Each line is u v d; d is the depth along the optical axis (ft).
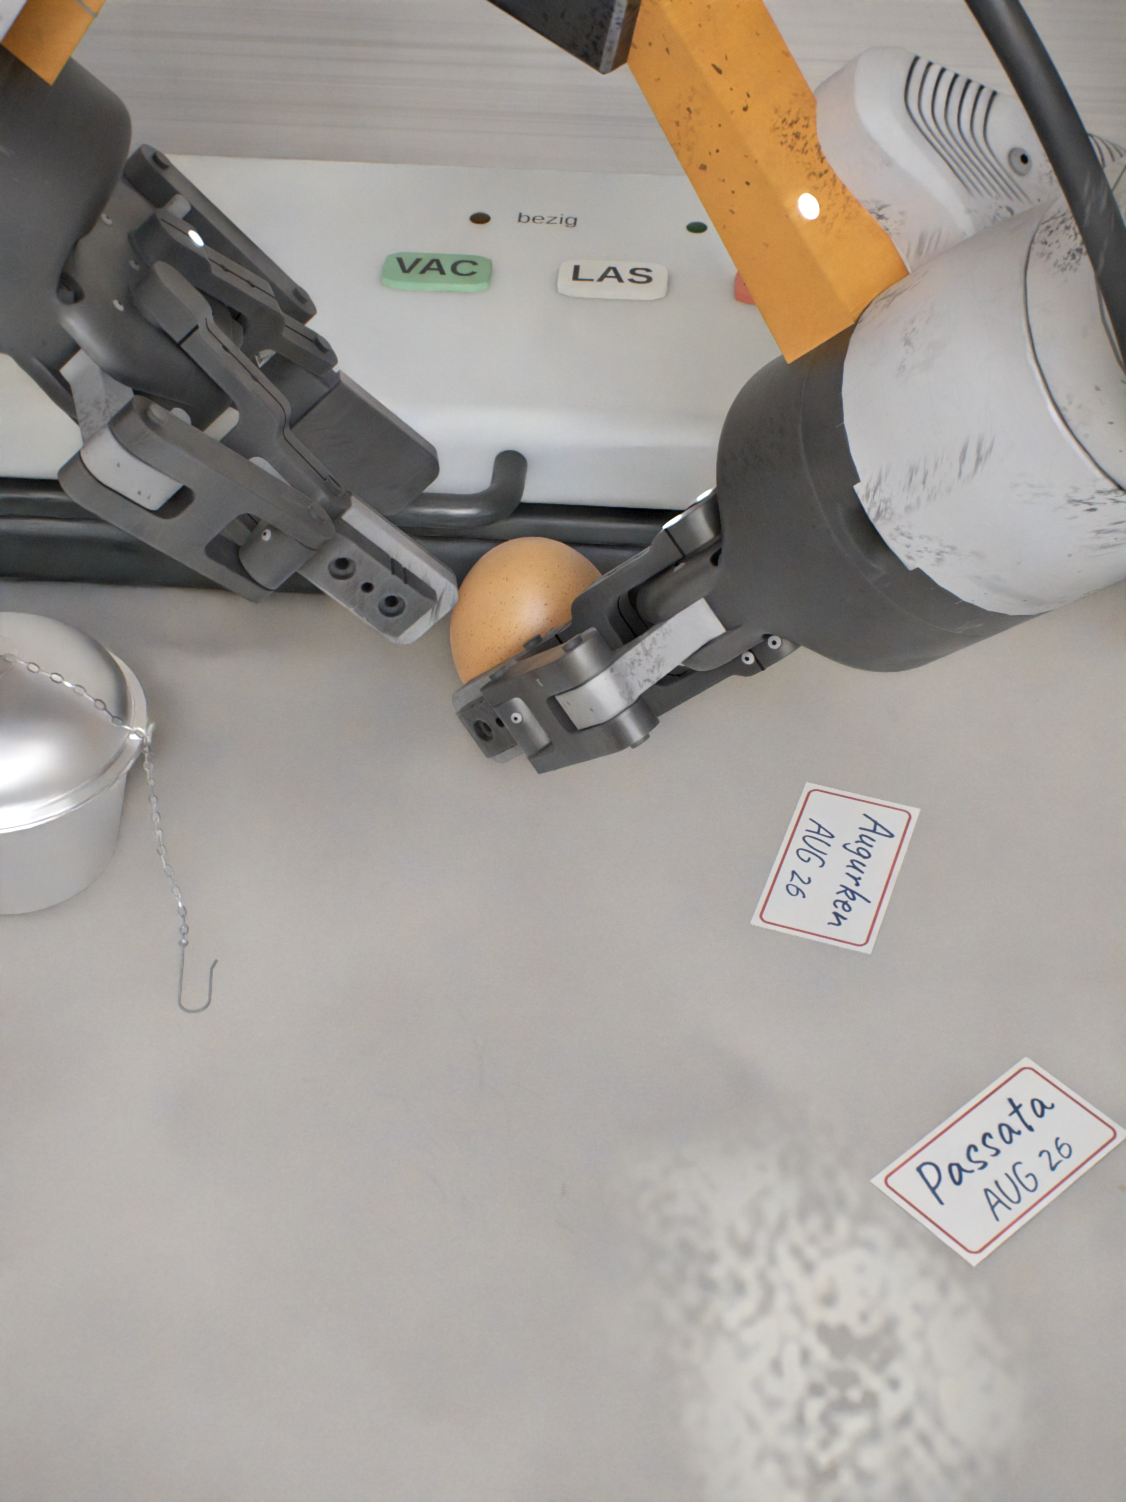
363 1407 1.844
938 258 1.592
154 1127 2.037
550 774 2.355
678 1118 2.048
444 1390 1.855
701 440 2.330
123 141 1.739
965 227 1.623
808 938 2.197
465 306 2.475
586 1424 1.834
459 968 2.170
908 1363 1.875
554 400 2.355
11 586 2.559
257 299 1.925
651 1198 1.987
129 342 1.739
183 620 2.520
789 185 1.621
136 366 1.738
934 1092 2.070
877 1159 2.018
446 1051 2.099
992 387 1.494
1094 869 2.266
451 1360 1.874
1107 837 2.297
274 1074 2.079
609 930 2.205
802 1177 2.004
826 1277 1.932
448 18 2.926
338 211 2.610
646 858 2.272
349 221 2.595
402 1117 2.046
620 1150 2.023
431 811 2.316
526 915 2.218
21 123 1.675
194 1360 1.873
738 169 1.618
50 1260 1.939
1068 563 1.550
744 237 1.648
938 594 1.615
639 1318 1.903
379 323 2.452
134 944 2.188
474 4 2.912
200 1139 2.028
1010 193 1.655
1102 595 2.561
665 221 2.598
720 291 2.498
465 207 2.618
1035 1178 2.001
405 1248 1.950
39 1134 2.031
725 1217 1.974
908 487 1.563
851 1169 2.010
